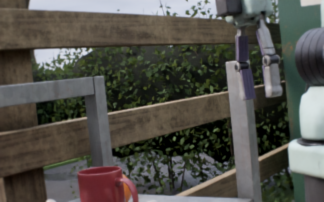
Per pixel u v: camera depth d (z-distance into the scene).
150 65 4.235
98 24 1.401
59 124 1.264
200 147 3.982
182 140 4.009
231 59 3.961
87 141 1.341
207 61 4.041
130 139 1.486
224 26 1.992
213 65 4.030
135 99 4.254
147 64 4.299
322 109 0.660
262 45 0.601
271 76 0.596
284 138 3.474
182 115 1.715
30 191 1.222
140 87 4.254
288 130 3.767
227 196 1.936
